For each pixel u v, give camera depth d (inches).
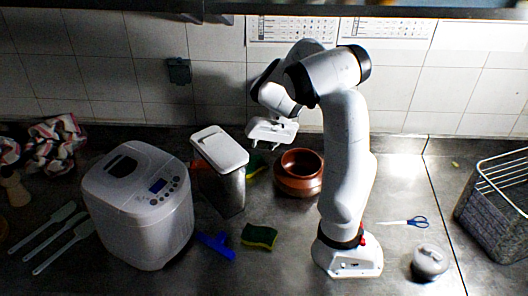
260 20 57.97
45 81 66.60
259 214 62.19
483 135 69.67
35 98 68.93
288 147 71.20
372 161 49.48
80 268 56.09
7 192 61.38
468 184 58.19
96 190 49.74
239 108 68.24
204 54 61.99
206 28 59.27
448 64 61.36
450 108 66.42
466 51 59.90
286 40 59.72
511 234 53.31
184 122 70.75
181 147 71.92
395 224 61.22
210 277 55.20
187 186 52.25
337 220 45.56
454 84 63.52
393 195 64.93
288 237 59.48
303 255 57.52
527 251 55.99
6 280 54.84
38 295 53.16
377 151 70.86
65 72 65.31
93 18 59.16
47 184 66.10
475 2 42.27
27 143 69.23
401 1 42.40
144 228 49.19
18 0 43.29
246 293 53.71
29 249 58.05
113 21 59.31
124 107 69.24
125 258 55.41
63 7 43.55
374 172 49.19
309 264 56.60
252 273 55.62
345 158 43.78
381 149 70.52
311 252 57.63
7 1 43.41
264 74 53.18
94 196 49.28
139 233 49.73
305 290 54.05
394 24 57.58
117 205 48.42
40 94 68.33
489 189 63.33
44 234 59.73
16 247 57.93
